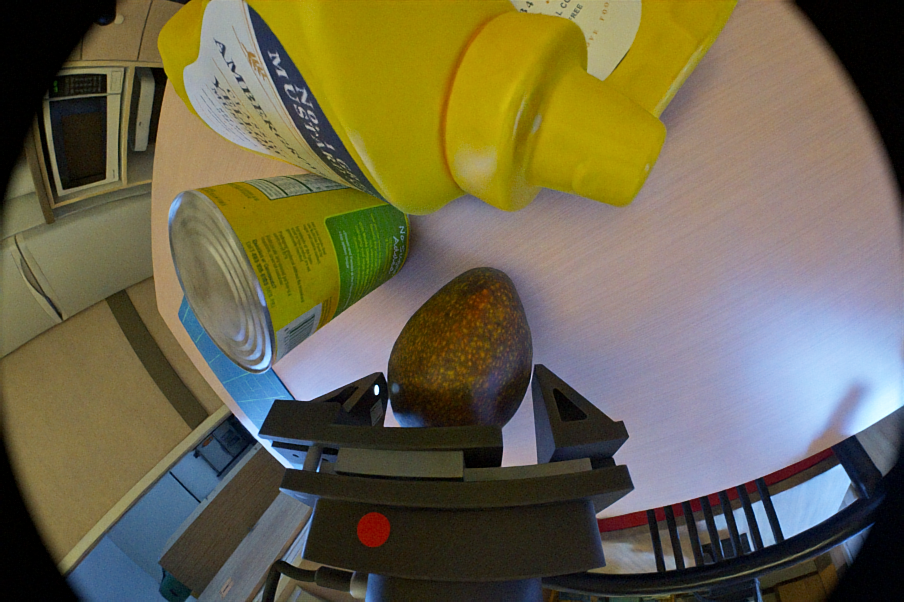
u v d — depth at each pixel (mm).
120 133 455
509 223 130
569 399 107
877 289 51
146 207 748
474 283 118
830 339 79
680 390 138
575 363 155
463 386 102
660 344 130
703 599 194
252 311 72
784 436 117
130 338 933
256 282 64
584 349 149
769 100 53
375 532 56
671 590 181
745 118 63
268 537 1395
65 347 608
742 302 100
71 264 511
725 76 58
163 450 897
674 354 129
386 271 140
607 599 2620
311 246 84
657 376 140
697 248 100
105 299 856
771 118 56
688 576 178
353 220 104
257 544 1371
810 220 66
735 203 83
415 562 50
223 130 81
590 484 57
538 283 140
